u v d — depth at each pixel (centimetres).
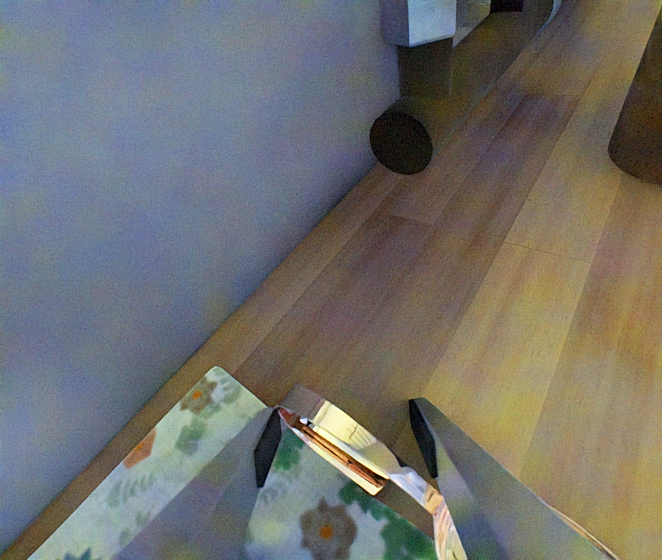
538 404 13.9
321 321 19.0
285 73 18.6
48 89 11.3
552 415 13.6
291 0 17.5
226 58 15.7
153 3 12.8
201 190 16.8
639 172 20.5
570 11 41.7
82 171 12.7
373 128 13.3
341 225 24.1
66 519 14.9
